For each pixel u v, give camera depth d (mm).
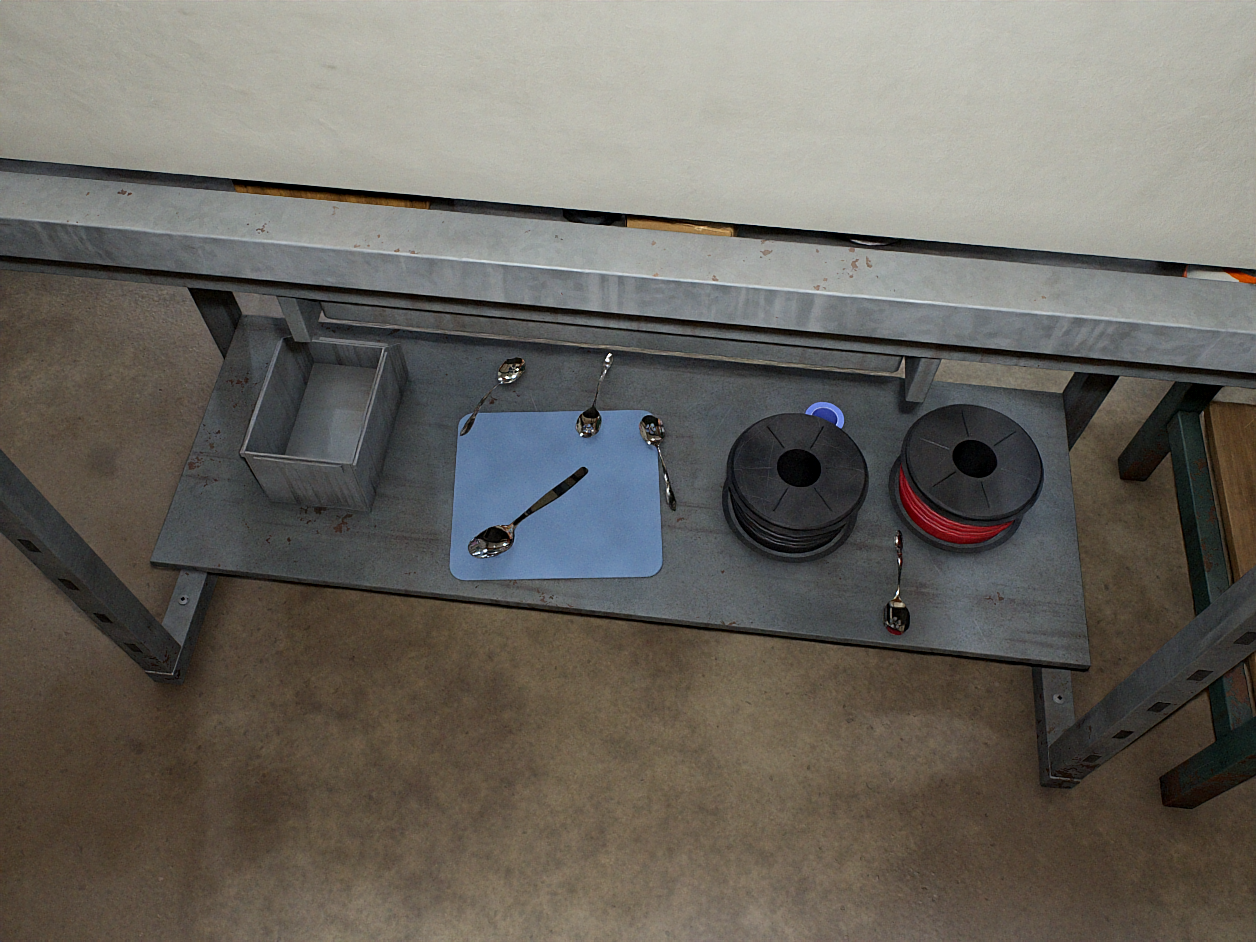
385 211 730
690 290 708
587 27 597
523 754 1522
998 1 554
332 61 637
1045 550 1444
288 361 1491
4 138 724
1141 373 852
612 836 1466
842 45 587
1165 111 599
